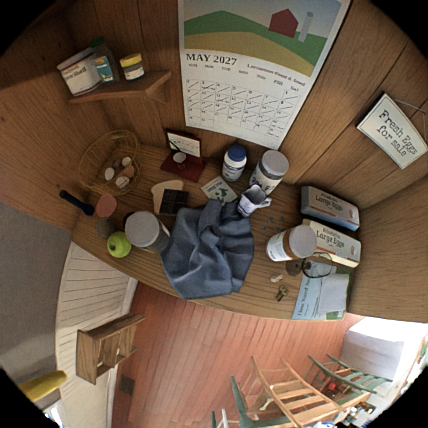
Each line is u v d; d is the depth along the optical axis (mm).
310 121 282
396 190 284
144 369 873
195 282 413
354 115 204
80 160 395
